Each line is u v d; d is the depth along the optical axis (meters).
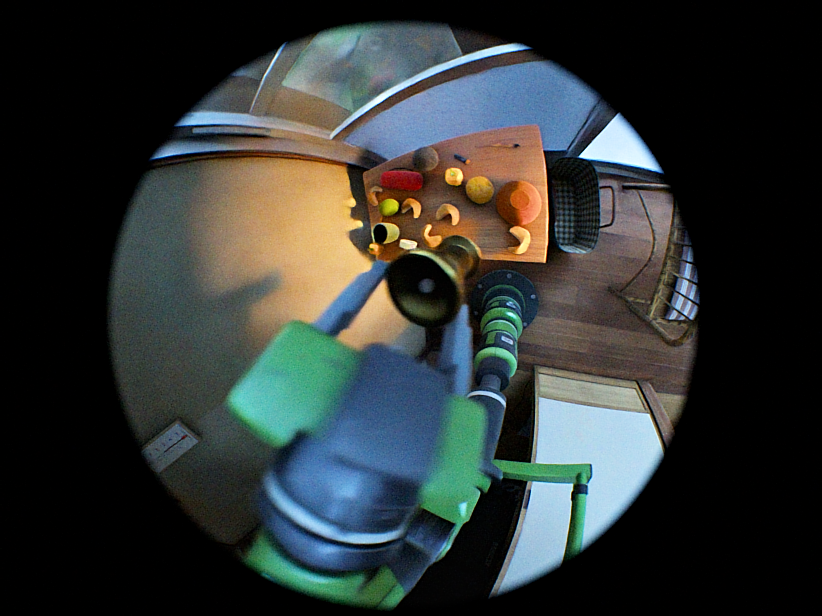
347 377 0.059
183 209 0.150
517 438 1.325
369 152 0.489
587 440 0.404
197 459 0.172
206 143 0.119
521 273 0.788
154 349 0.136
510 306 0.658
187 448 0.152
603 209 0.382
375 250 0.573
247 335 0.345
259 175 0.274
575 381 0.723
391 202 0.459
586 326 0.651
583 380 0.696
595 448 0.351
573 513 0.079
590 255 0.517
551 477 0.145
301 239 0.438
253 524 0.229
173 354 0.176
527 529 0.222
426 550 0.109
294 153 0.314
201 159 0.135
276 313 0.413
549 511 0.244
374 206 0.548
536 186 0.268
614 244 0.411
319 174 0.420
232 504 0.204
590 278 0.558
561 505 0.240
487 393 0.358
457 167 0.348
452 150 0.326
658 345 0.335
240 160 0.215
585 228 0.443
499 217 0.361
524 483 0.400
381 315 0.829
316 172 0.408
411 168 0.411
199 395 0.223
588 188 0.339
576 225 0.504
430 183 0.410
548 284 0.719
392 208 0.469
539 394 0.742
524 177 0.274
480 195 0.336
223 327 0.288
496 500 1.882
